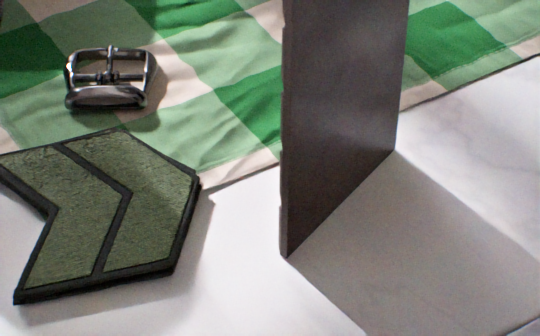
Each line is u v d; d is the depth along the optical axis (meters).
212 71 0.512
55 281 0.423
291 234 0.433
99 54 0.512
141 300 0.424
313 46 0.388
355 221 0.452
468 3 0.548
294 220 0.430
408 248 0.443
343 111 0.426
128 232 0.439
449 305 0.424
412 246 0.443
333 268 0.436
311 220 0.442
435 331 0.416
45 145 0.471
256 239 0.445
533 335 0.414
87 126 0.486
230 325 0.417
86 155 0.467
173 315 0.420
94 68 0.512
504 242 0.445
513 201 0.460
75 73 0.503
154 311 0.421
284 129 0.400
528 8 0.545
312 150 0.419
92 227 0.440
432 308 0.423
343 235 0.447
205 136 0.483
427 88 0.505
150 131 0.485
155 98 0.499
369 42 0.421
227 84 0.506
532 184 0.467
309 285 0.430
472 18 0.540
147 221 0.443
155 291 0.427
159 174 0.460
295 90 0.390
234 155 0.476
